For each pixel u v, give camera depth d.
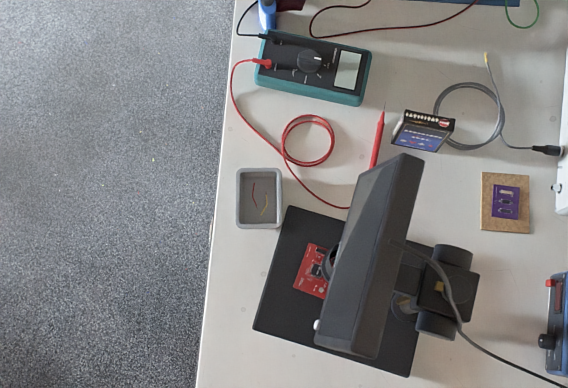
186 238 1.826
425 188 0.943
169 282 1.800
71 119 1.890
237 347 0.890
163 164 1.869
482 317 0.906
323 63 0.942
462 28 0.996
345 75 0.938
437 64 0.983
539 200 0.943
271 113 0.961
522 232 0.930
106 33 1.947
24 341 1.761
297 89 0.942
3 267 1.800
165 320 1.778
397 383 0.886
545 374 0.893
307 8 0.997
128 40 1.945
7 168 1.857
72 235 1.821
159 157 1.873
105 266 1.805
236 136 0.953
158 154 1.875
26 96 1.901
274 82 0.940
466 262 0.670
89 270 1.802
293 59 0.942
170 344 1.766
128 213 1.837
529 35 0.995
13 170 1.856
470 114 0.967
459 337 0.900
